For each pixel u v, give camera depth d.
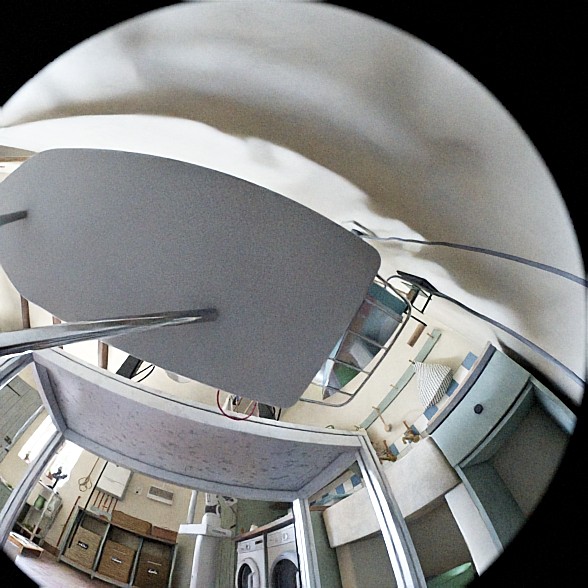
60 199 0.234
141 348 0.366
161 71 0.089
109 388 0.370
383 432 1.250
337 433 0.475
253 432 0.414
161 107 0.170
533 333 0.162
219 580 1.055
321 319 0.343
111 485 1.678
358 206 0.328
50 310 0.329
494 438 0.304
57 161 0.196
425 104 0.052
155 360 0.377
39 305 0.322
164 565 1.087
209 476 0.574
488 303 0.273
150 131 0.263
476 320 0.442
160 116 0.199
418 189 0.162
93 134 0.268
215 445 0.488
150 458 0.541
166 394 0.424
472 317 0.453
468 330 0.655
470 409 0.411
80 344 2.502
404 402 1.190
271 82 0.099
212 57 0.072
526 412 0.302
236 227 0.282
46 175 0.204
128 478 1.899
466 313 0.473
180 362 0.378
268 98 0.126
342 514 0.691
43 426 1.911
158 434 0.477
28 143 0.234
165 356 0.373
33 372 0.361
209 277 0.313
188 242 0.289
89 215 0.257
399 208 0.238
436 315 0.981
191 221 0.276
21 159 0.250
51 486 1.156
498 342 0.408
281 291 0.323
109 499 1.662
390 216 0.286
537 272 0.081
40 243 0.265
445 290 0.450
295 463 0.533
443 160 0.093
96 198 0.246
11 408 1.622
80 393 0.428
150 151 0.399
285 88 0.104
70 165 0.208
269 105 0.139
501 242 0.113
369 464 0.396
